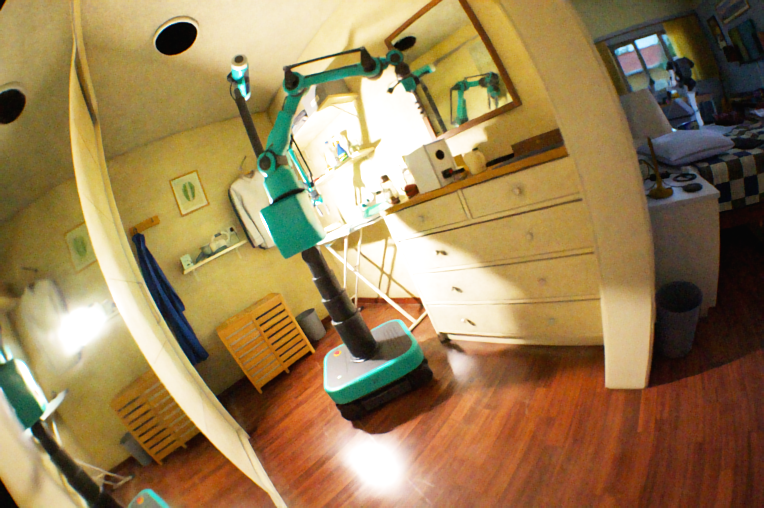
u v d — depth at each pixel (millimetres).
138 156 1631
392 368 1234
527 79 1075
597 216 613
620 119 473
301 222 1107
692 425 395
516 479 632
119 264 815
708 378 473
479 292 1285
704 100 2189
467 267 1268
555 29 465
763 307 423
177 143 1910
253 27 1283
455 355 1453
